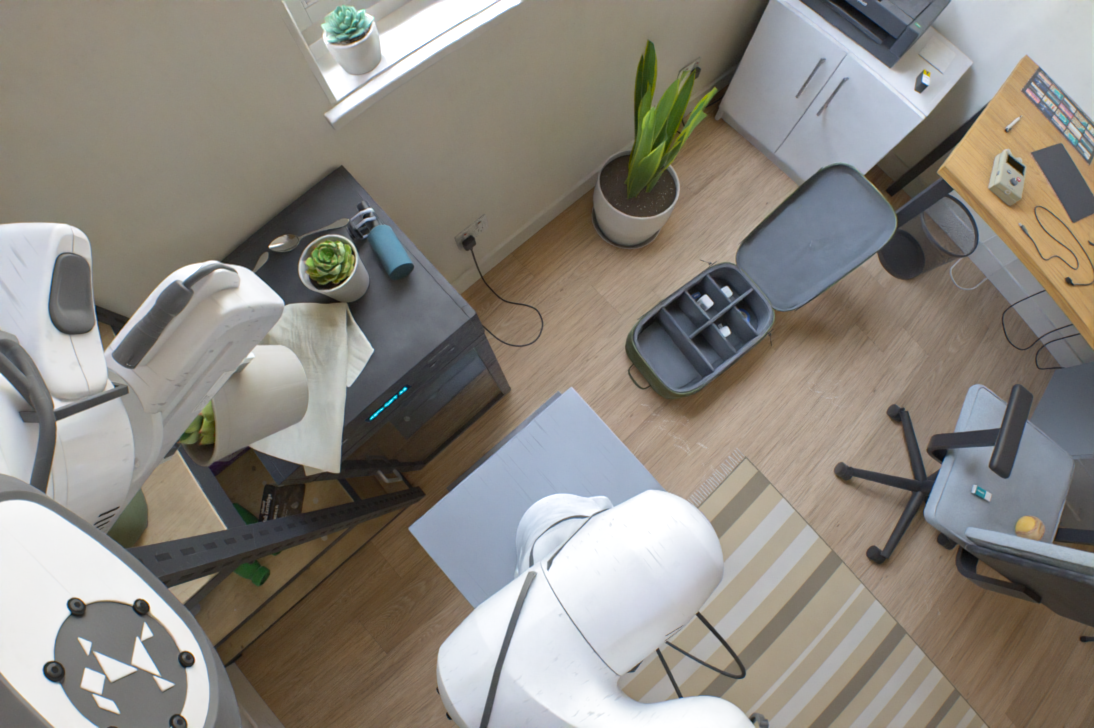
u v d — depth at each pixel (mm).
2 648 54
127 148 474
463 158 1027
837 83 1258
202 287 180
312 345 658
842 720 1266
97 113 416
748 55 1436
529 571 333
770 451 1486
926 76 1108
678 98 1138
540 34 867
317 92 627
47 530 80
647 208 1436
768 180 1732
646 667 1317
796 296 1393
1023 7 970
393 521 1417
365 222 699
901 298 1626
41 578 71
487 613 326
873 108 1221
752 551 1403
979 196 898
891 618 1346
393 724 1264
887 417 1516
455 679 297
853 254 1237
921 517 1432
